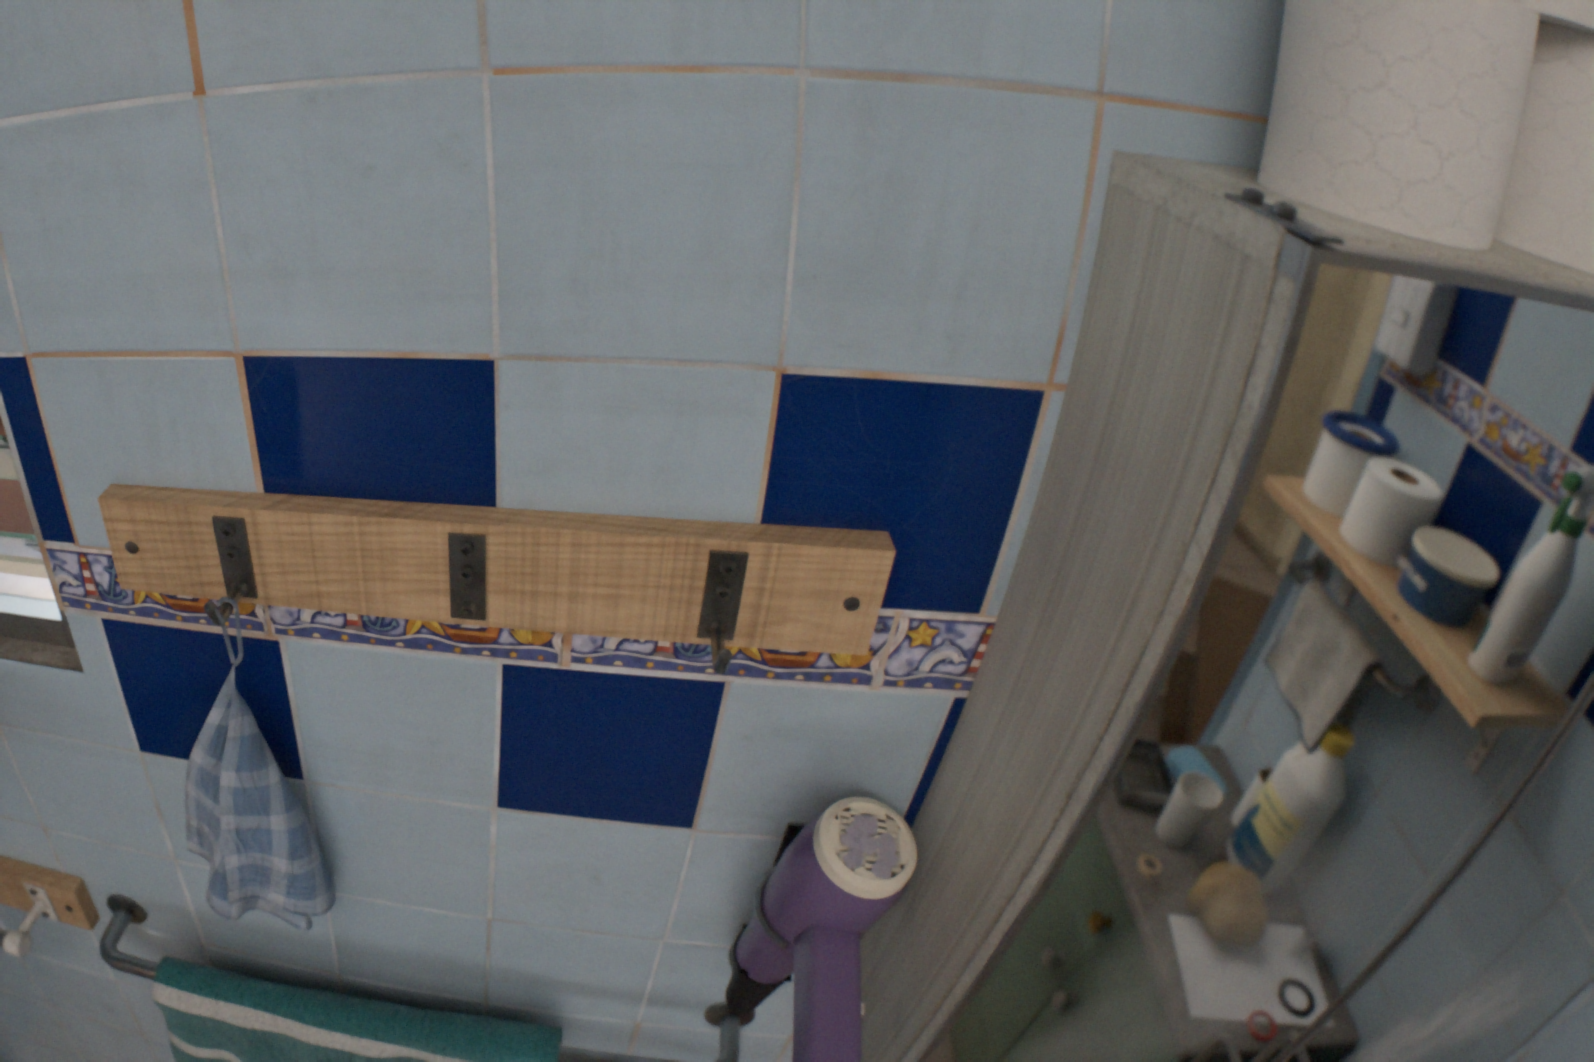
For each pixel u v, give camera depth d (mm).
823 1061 427
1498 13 146
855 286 406
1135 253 315
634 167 415
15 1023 1257
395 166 453
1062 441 392
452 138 436
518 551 523
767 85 374
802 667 524
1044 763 380
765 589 484
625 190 422
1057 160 339
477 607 549
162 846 836
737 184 402
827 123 373
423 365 505
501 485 529
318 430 548
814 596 476
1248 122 291
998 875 409
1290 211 212
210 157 481
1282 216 216
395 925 790
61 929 1010
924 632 485
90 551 660
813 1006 457
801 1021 463
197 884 854
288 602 598
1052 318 375
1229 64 282
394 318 496
